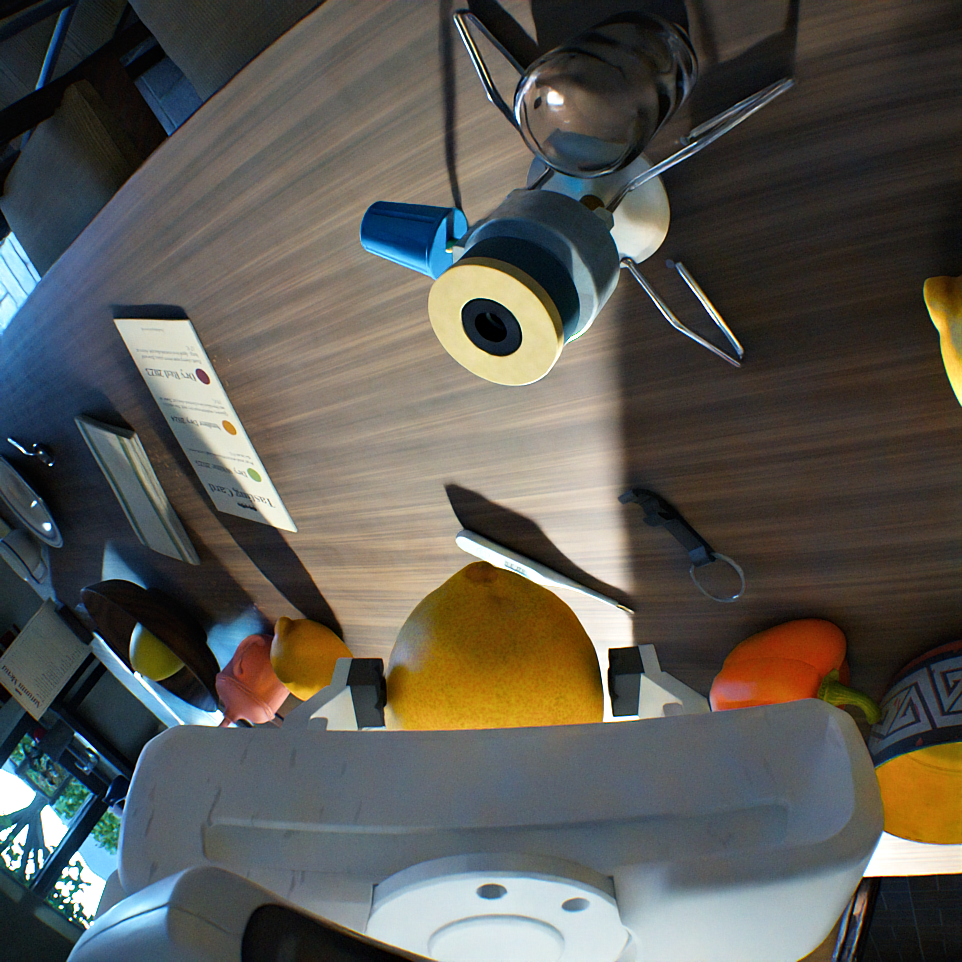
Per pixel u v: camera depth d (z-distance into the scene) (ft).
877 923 8.524
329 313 1.542
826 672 1.352
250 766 0.655
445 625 0.823
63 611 4.648
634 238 1.018
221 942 0.281
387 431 1.704
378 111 1.168
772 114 0.883
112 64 3.047
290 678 2.418
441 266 0.949
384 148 1.213
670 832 0.569
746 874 0.472
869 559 1.281
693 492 1.393
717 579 1.512
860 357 1.049
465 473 1.671
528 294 0.783
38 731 11.077
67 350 2.233
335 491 1.970
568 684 0.806
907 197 0.853
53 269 1.967
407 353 1.512
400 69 1.096
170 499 2.533
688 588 1.572
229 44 2.327
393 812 0.605
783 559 1.389
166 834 0.570
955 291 0.780
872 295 0.976
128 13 4.360
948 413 1.020
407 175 1.230
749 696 1.370
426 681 0.807
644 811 0.585
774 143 0.910
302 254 1.466
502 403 1.479
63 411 2.555
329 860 0.565
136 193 1.577
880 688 1.482
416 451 1.702
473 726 0.783
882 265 0.939
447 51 1.040
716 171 0.980
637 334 1.229
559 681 0.802
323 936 0.320
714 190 1.001
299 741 0.686
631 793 0.606
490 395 1.481
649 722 0.686
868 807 0.518
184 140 1.401
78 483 2.945
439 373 1.507
